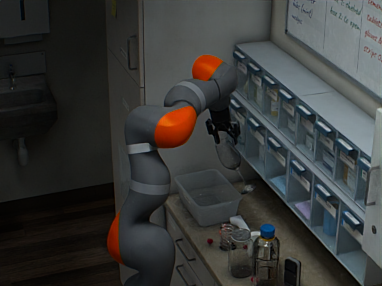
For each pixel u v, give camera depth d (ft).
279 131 10.395
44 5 14.390
